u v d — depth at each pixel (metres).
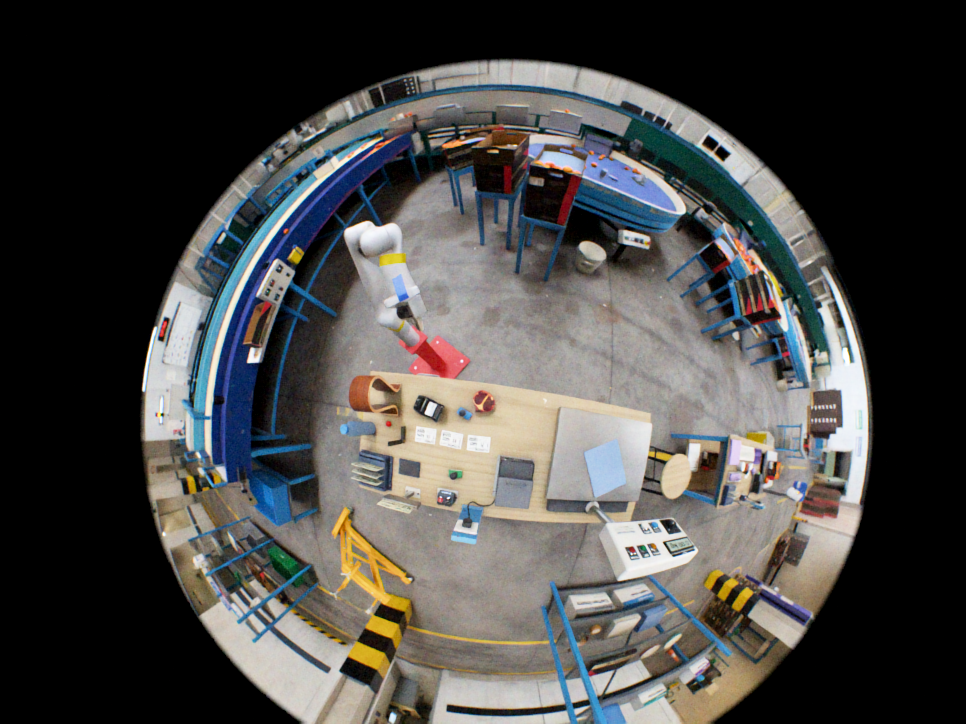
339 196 0.669
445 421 0.878
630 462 0.827
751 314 0.923
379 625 1.064
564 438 0.813
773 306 0.595
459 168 0.940
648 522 0.486
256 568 0.775
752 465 0.951
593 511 0.798
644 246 1.263
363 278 0.516
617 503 0.861
